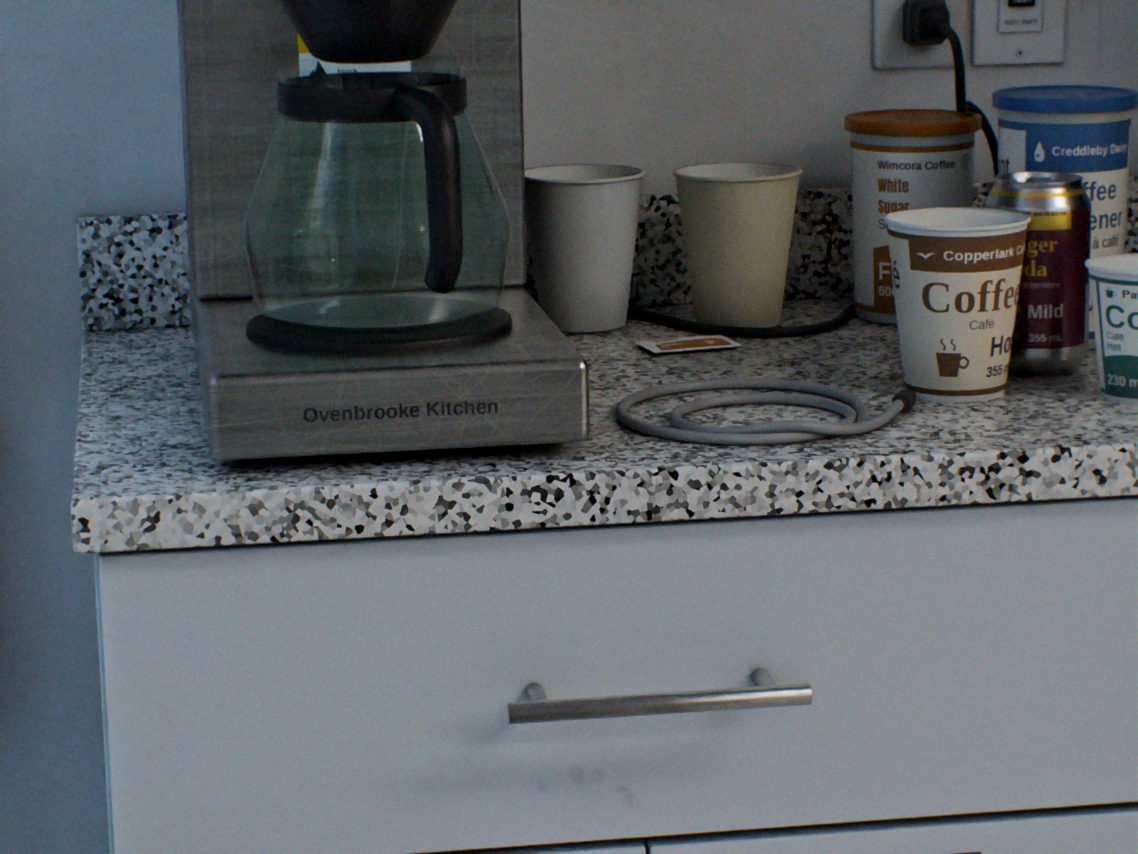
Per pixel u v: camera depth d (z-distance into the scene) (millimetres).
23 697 2055
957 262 1668
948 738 1612
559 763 1579
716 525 1564
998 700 1612
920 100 2064
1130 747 1631
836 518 1574
